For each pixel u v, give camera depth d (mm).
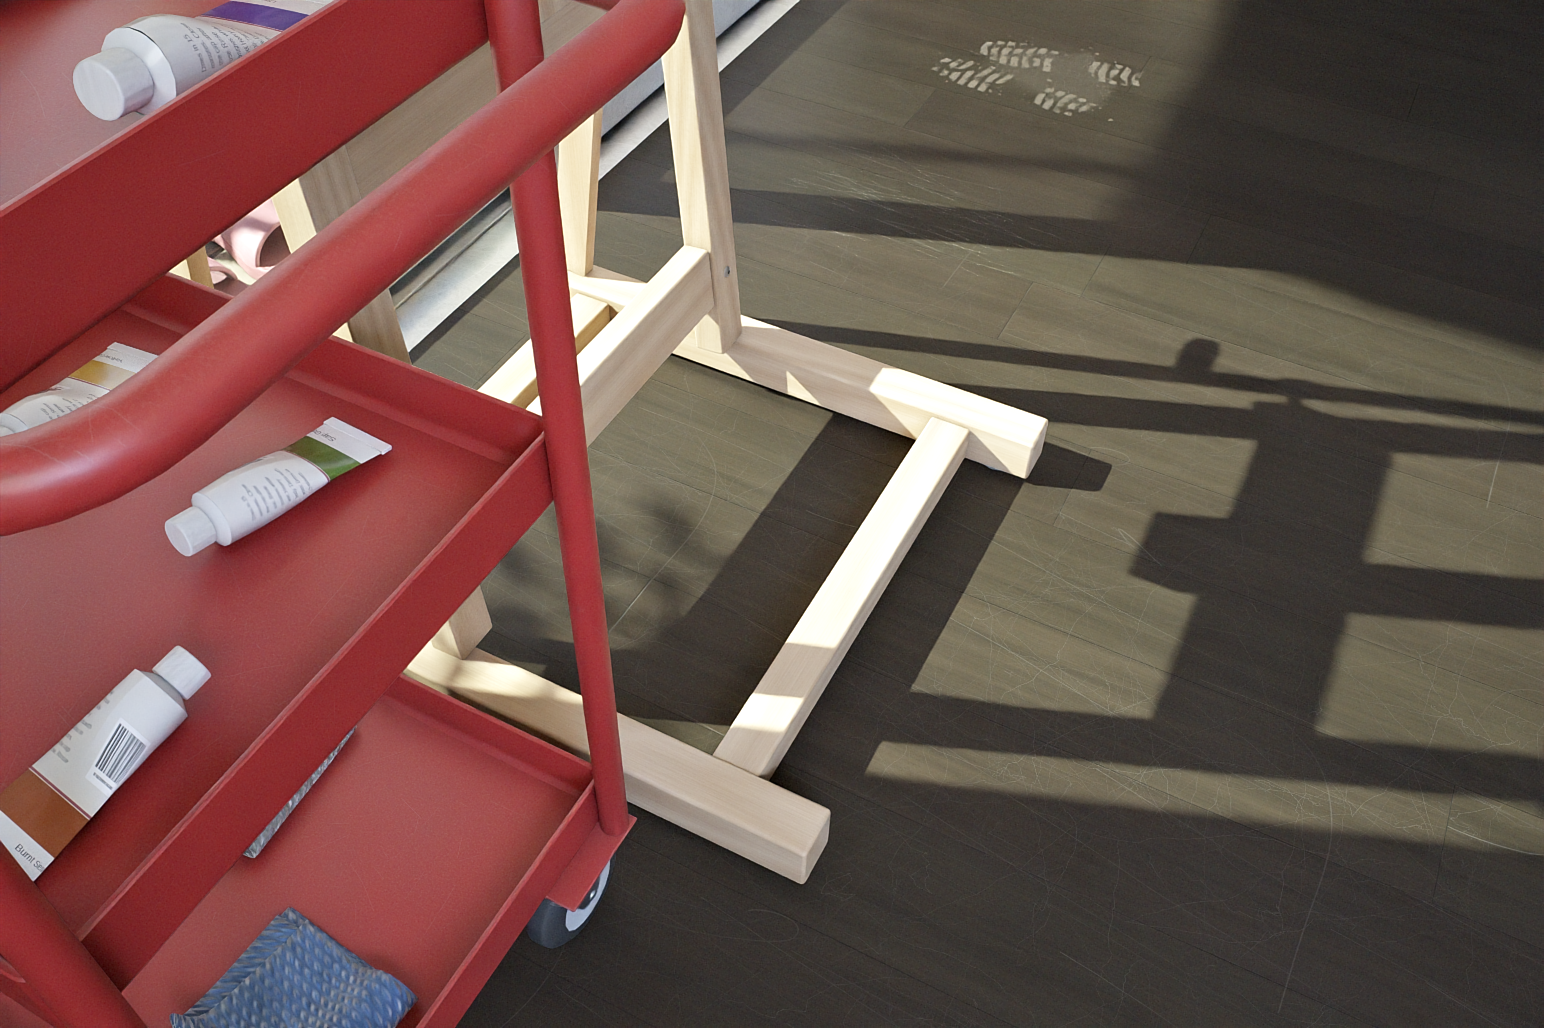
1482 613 1294
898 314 1598
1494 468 1434
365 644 616
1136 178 1812
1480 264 1692
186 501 722
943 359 1543
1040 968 1040
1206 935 1060
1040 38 2081
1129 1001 1022
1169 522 1371
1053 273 1660
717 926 1060
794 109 1920
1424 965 1045
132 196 409
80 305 406
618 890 1080
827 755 1171
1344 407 1498
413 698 1023
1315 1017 1015
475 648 1176
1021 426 1384
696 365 1528
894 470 1416
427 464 744
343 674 609
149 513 715
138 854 576
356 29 471
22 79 499
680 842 1110
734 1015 1010
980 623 1276
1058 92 1966
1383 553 1346
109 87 450
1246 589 1311
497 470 742
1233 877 1096
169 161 417
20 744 614
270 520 703
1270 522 1373
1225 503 1391
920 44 2060
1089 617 1283
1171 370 1536
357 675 620
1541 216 1770
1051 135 1884
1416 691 1229
